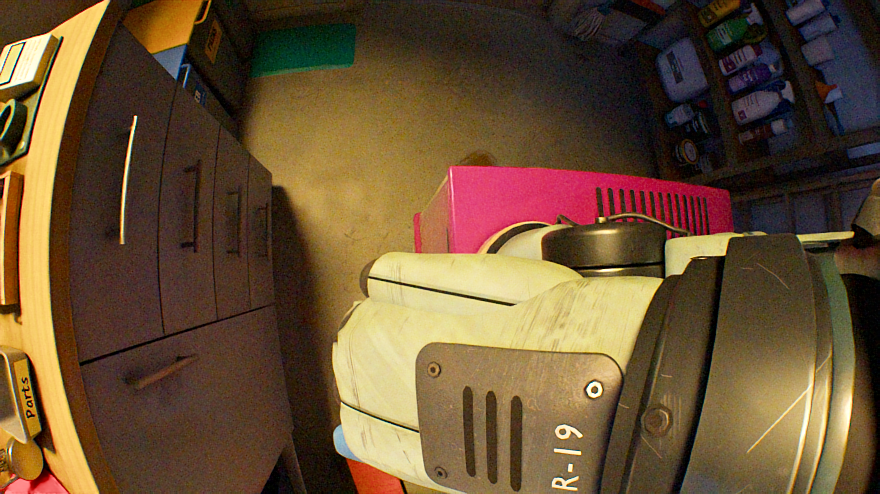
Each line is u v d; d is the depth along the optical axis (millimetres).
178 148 390
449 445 60
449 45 1131
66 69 136
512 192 505
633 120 1314
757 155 870
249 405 614
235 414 536
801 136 739
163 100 325
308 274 1019
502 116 1169
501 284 66
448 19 1133
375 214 1068
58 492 112
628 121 1306
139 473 222
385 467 74
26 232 131
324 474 1006
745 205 1020
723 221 627
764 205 988
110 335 236
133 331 281
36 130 129
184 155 411
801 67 481
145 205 317
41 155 135
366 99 1064
